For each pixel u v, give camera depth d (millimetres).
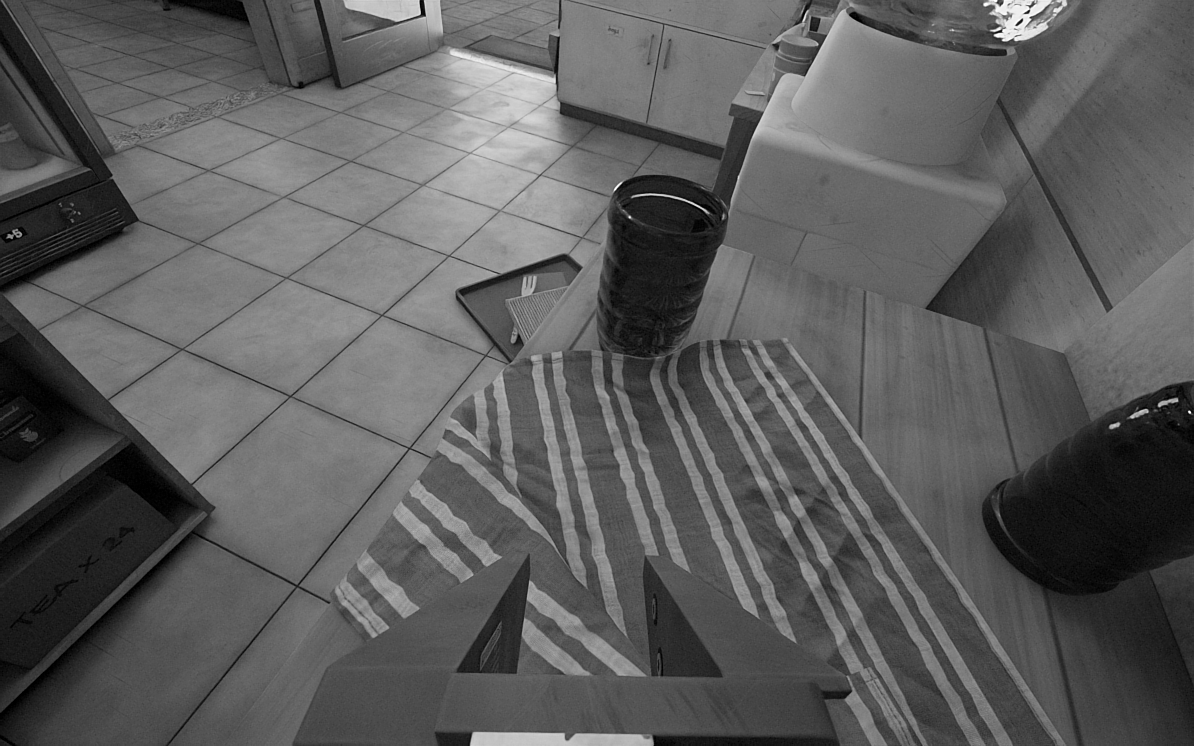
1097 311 503
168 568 1085
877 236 672
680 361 406
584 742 61
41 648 903
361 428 1379
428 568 285
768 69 1179
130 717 912
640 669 252
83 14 3168
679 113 2707
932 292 696
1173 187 468
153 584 1061
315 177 2210
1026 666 291
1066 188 630
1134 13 627
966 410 428
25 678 891
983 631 300
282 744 228
